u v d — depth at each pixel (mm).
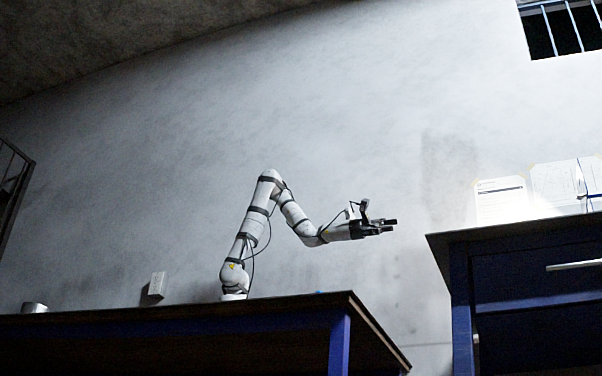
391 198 2380
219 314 1574
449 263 1351
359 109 2716
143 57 3757
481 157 2313
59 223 3170
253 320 1537
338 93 2828
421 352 1986
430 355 1967
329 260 2337
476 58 2607
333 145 2658
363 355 1803
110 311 1714
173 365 2113
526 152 2241
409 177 2400
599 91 2250
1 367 2595
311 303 1462
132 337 1850
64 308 2790
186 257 2644
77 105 3785
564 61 2402
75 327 1779
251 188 2714
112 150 3325
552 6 2756
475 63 2593
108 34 3613
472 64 2597
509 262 1291
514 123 2336
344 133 2671
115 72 3806
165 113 3303
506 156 2269
